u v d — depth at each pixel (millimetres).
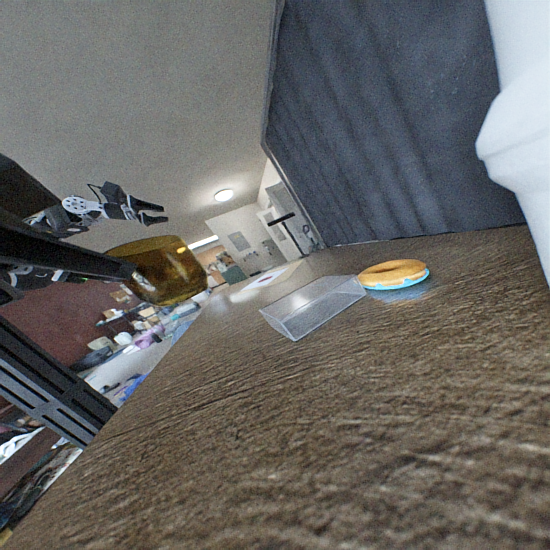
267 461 115
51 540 120
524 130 80
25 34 740
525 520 65
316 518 85
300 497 94
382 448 100
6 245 106
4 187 140
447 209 400
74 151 1320
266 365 210
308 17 401
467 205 361
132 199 467
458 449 88
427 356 142
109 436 197
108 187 488
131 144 1452
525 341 125
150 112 1259
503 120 86
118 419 221
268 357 224
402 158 412
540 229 107
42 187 163
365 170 537
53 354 2971
